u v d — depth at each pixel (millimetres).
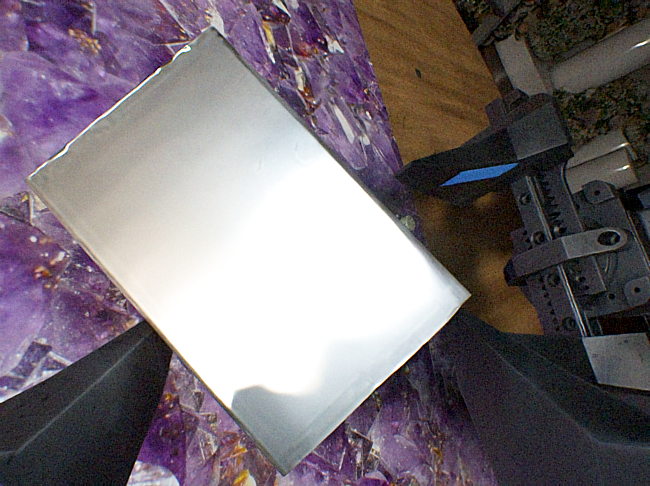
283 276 105
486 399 104
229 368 102
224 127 109
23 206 221
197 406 253
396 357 103
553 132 196
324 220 107
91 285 232
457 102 666
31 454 71
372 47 525
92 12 278
